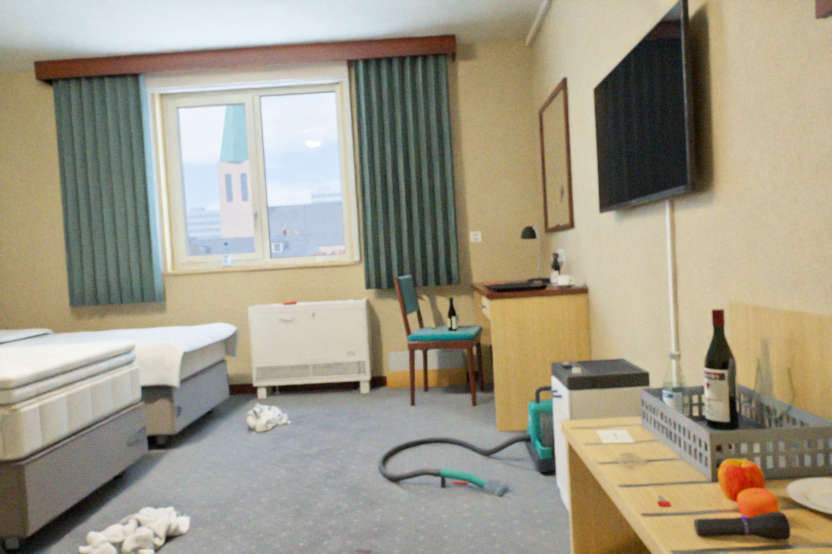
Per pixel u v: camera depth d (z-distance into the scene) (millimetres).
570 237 3614
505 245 4605
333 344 4423
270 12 3786
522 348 3289
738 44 1588
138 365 3205
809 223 1335
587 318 3278
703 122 1812
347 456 3033
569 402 2062
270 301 4644
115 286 4526
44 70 4387
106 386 2639
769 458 1304
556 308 3279
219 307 4650
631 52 2186
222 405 4325
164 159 4691
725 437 1204
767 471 1206
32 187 4634
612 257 2800
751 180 1563
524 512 2263
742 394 1577
